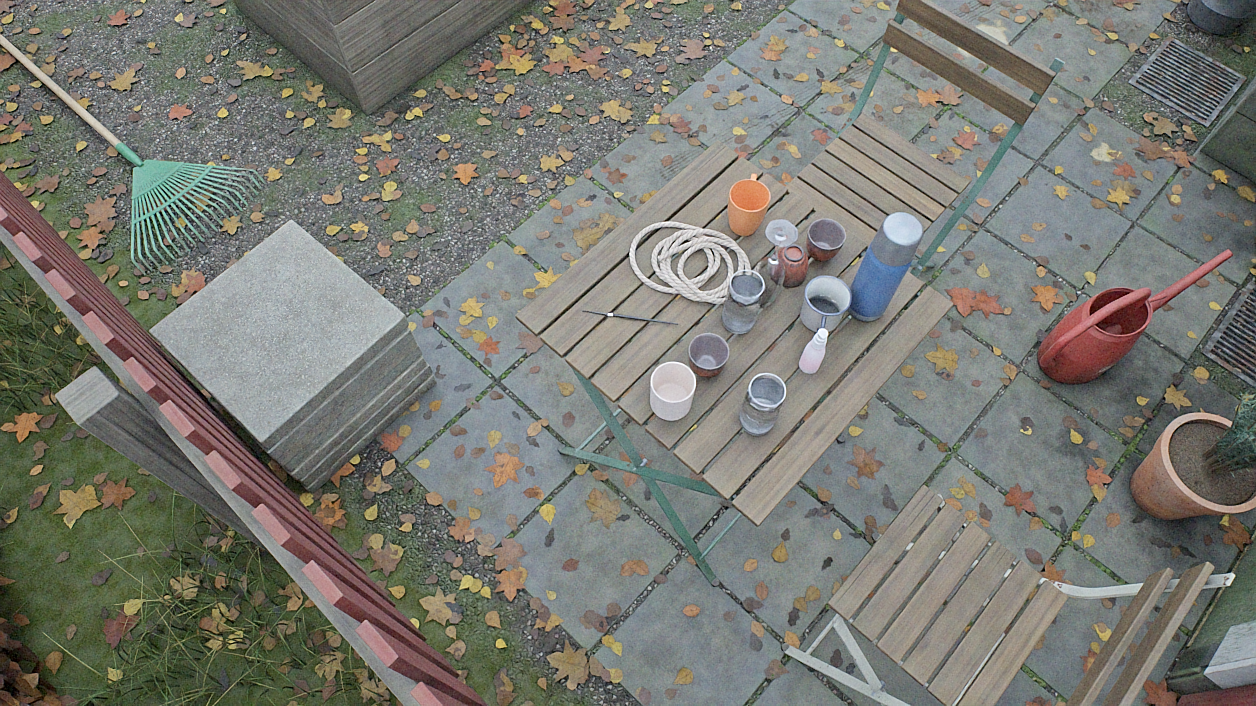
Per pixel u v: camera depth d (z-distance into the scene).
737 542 2.171
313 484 2.196
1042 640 2.058
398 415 2.321
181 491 1.613
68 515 2.195
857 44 2.997
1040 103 2.872
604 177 2.717
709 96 2.878
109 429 1.363
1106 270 2.559
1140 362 2.413
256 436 1.919
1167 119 2.835
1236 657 1.768
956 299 2.505
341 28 2.524
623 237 1.729
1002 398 2.361
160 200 2.669
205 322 2.056
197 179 2.654
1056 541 2.173
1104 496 2.228
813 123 2.826
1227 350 2.431
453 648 2.048
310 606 2.092
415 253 2.578
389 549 2.158
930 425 2.321
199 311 2.071
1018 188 2.705
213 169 2.674
